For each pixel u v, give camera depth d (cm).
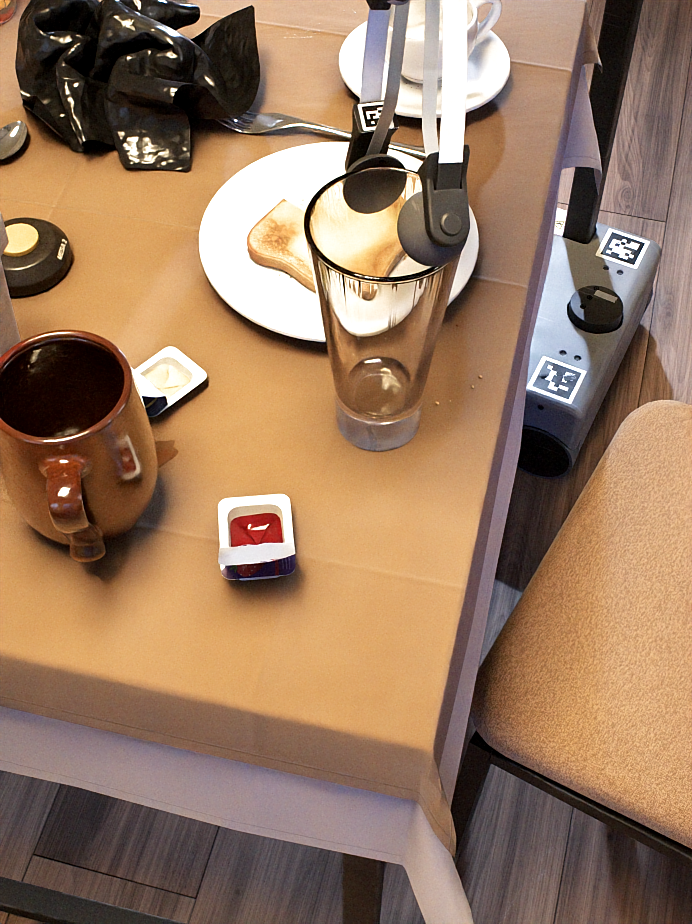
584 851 143.8
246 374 86.8
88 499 72.3
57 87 100.6
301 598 76.6
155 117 97.9
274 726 73.2
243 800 83.8
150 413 83.4
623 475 117.9
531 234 94.6
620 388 183.1
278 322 86.7
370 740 71.9
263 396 85.6
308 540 79.0
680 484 117.3
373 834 83.7
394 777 74.5
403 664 74.1
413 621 75.7
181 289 91.4
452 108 63.1
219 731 75.3
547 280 173.5
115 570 77.7
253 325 89.3
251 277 90.4
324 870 142.5
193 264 92.8
